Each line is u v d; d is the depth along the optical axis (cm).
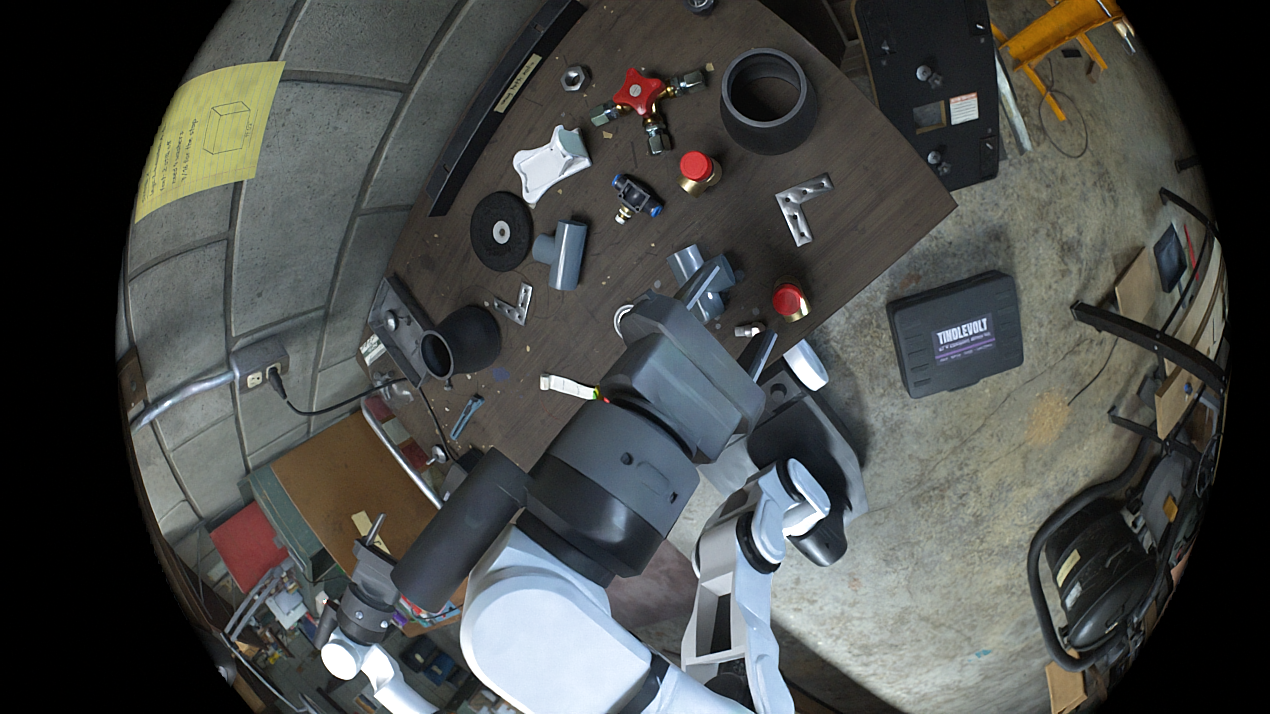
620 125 42.3
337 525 66.1
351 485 74.4
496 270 51.8
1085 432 99.5
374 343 67.3
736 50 36.2
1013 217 91.8
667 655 199.8
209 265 25.4
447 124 47.2
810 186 38.5
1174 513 51.4
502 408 61.1
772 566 74.1
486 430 64.1
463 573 17.2
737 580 66.1
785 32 34.1
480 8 34.1
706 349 25.4
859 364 120.7
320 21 19.2
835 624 159.0
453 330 50.1
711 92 38.5
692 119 40.0
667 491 20.2
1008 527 119.7
